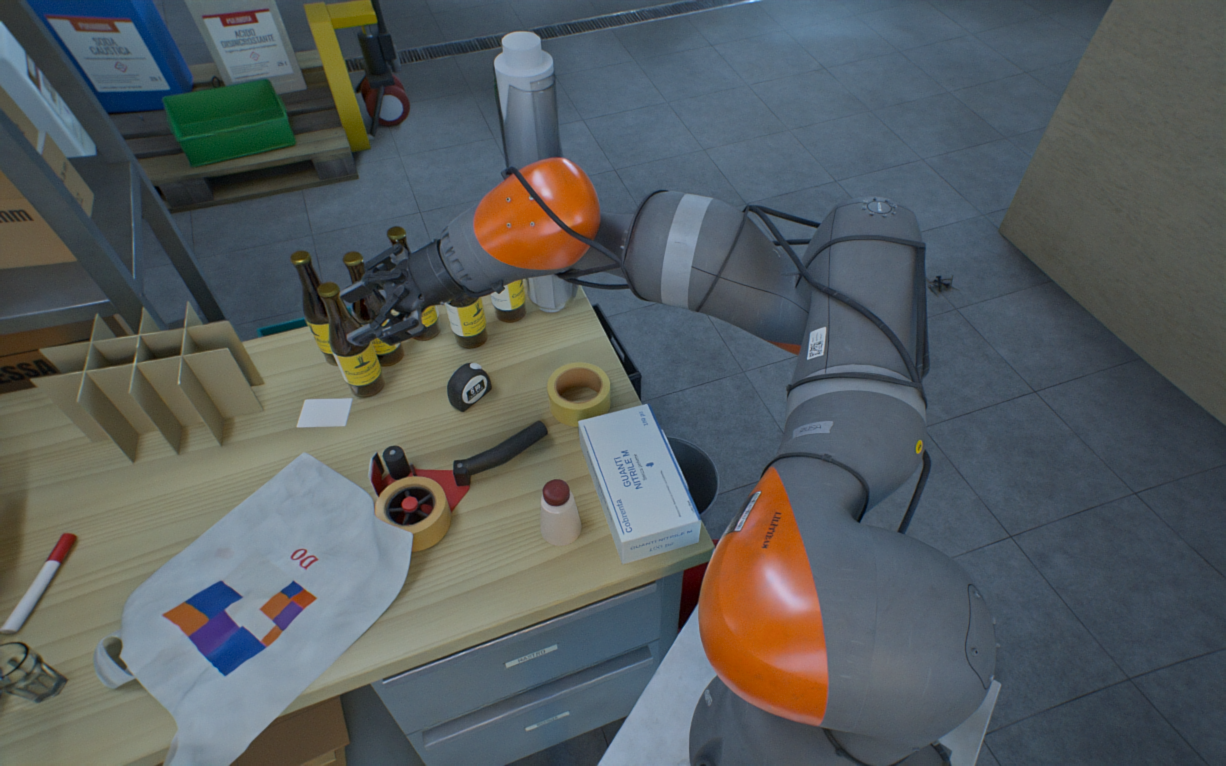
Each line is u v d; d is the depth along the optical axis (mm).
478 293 1013
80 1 2942
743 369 2549
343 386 1381
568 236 948
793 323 933
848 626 601
